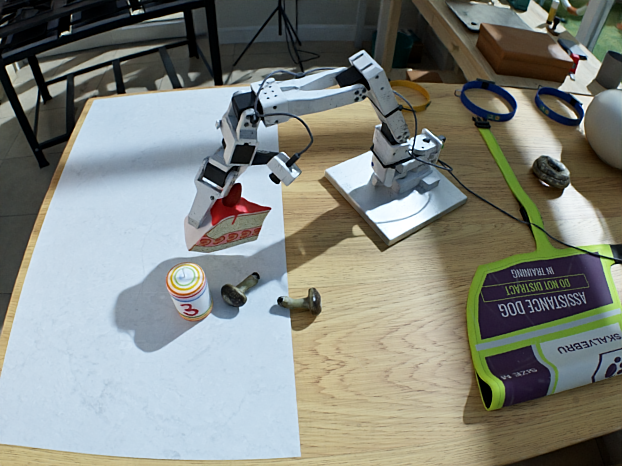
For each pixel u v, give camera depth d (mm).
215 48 2016
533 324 551
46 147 1971
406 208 668
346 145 784
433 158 667
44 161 2019
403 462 443
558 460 1181
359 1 2563
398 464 442
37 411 455
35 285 575
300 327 554
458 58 1276
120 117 833
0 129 2266
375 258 626
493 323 554
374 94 505
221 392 494
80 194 694
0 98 2470
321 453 451
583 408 470
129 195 694
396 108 534
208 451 447
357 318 564
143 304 566
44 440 433
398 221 650
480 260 626
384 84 496
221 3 2613
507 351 526
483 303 575
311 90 510
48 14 1515
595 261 623
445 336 547
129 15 1702
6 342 512
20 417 447
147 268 604
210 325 551
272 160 497
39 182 1964
